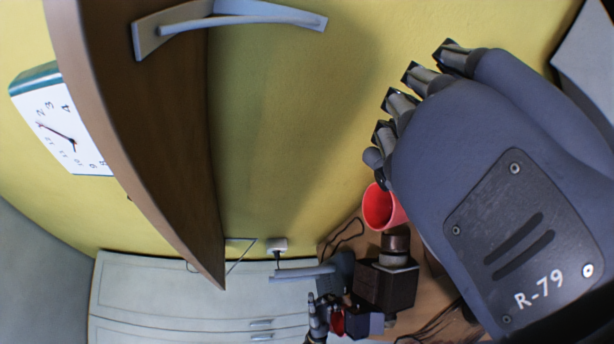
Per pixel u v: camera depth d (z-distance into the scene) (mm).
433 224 54
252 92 259
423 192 58
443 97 50
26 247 338
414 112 64
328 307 418
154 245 739
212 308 805
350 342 867
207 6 129
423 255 354
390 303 319
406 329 352
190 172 203
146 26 55
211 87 239
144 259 813
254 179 435
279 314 883
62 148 98
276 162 397
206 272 318
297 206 572
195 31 131
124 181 86
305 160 405
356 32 198
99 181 336
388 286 331
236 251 891
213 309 804
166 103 112
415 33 193
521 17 115
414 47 212
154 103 93
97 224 516
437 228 53
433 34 190
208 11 137
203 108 234
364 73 251
